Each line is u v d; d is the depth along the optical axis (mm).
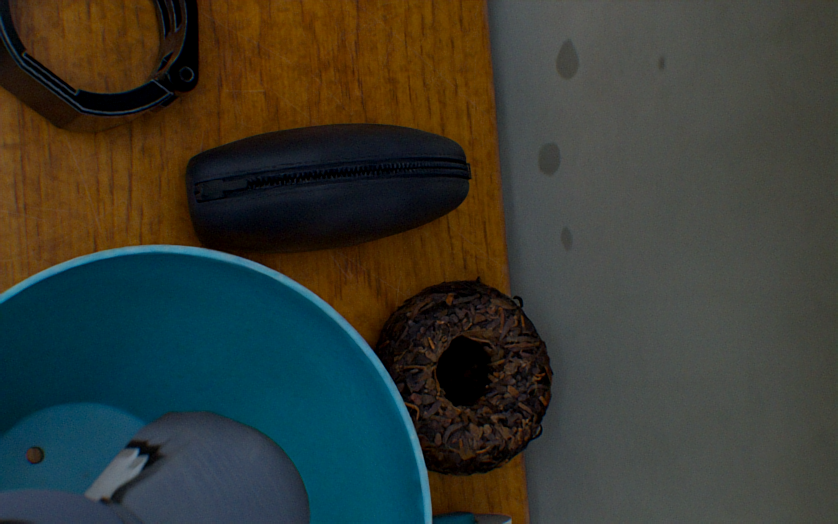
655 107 589
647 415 603
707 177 562
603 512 635
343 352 493
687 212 574
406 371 579
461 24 649
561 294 657
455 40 647
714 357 563
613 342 623
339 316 477
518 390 602
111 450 557
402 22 635
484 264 644
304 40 613
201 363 539
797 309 520
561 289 657
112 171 571
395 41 633
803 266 516
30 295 465
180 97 586
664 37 582
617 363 621
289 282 470
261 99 602
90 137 568
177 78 548
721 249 556
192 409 554
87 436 553
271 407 539
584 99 634
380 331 595
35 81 524
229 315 511
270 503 116
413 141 544
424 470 486
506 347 603
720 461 562
